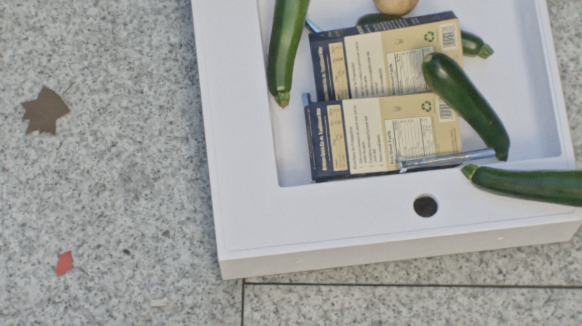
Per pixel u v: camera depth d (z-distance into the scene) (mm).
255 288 2062
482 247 2055
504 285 2063
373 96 2057
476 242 2022
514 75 2109
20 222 2094
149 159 2121
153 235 2086
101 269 2072
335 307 2053
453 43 2040
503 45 2123
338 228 1969
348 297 2057
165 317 2051
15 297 2062
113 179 2112
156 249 2080
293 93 2105
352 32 2038
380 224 1970
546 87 2044
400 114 2016
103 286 2065
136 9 2192
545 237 2040
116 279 2068
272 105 2094
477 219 1971
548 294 2055
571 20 2179
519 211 1974
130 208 2099
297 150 2079
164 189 2107
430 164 2001
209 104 2022
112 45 2175
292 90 2106
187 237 2085
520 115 2091
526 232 2000
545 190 1939
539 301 2052
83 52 2172
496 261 2070
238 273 2037
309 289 2061
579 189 1928
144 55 2169
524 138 2080
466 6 2143
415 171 2051
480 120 2010
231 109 2022
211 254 2077
